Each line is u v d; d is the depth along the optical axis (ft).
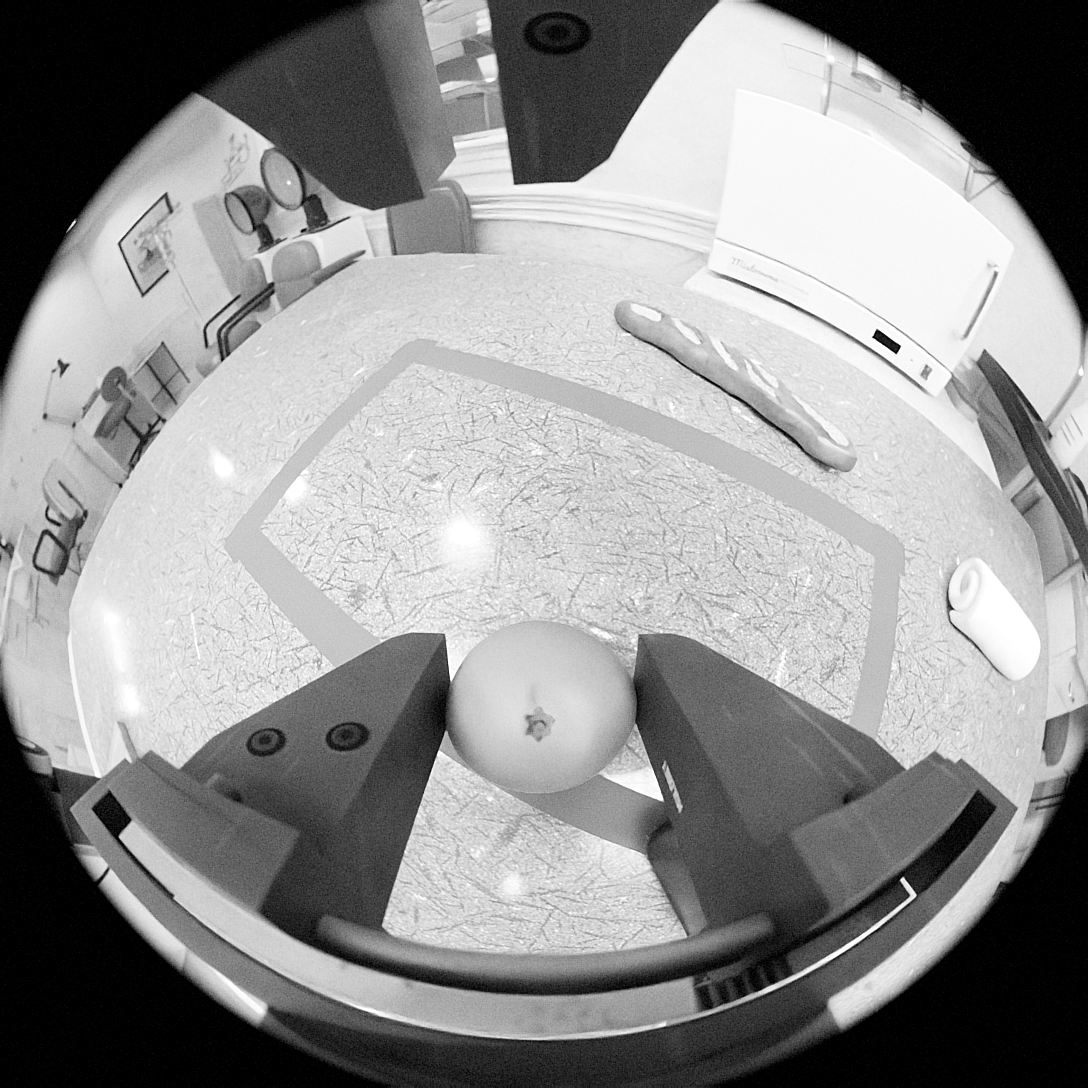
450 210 2.385
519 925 0.324
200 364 3.941
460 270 1.287
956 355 0.712
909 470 0.705
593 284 1.136
